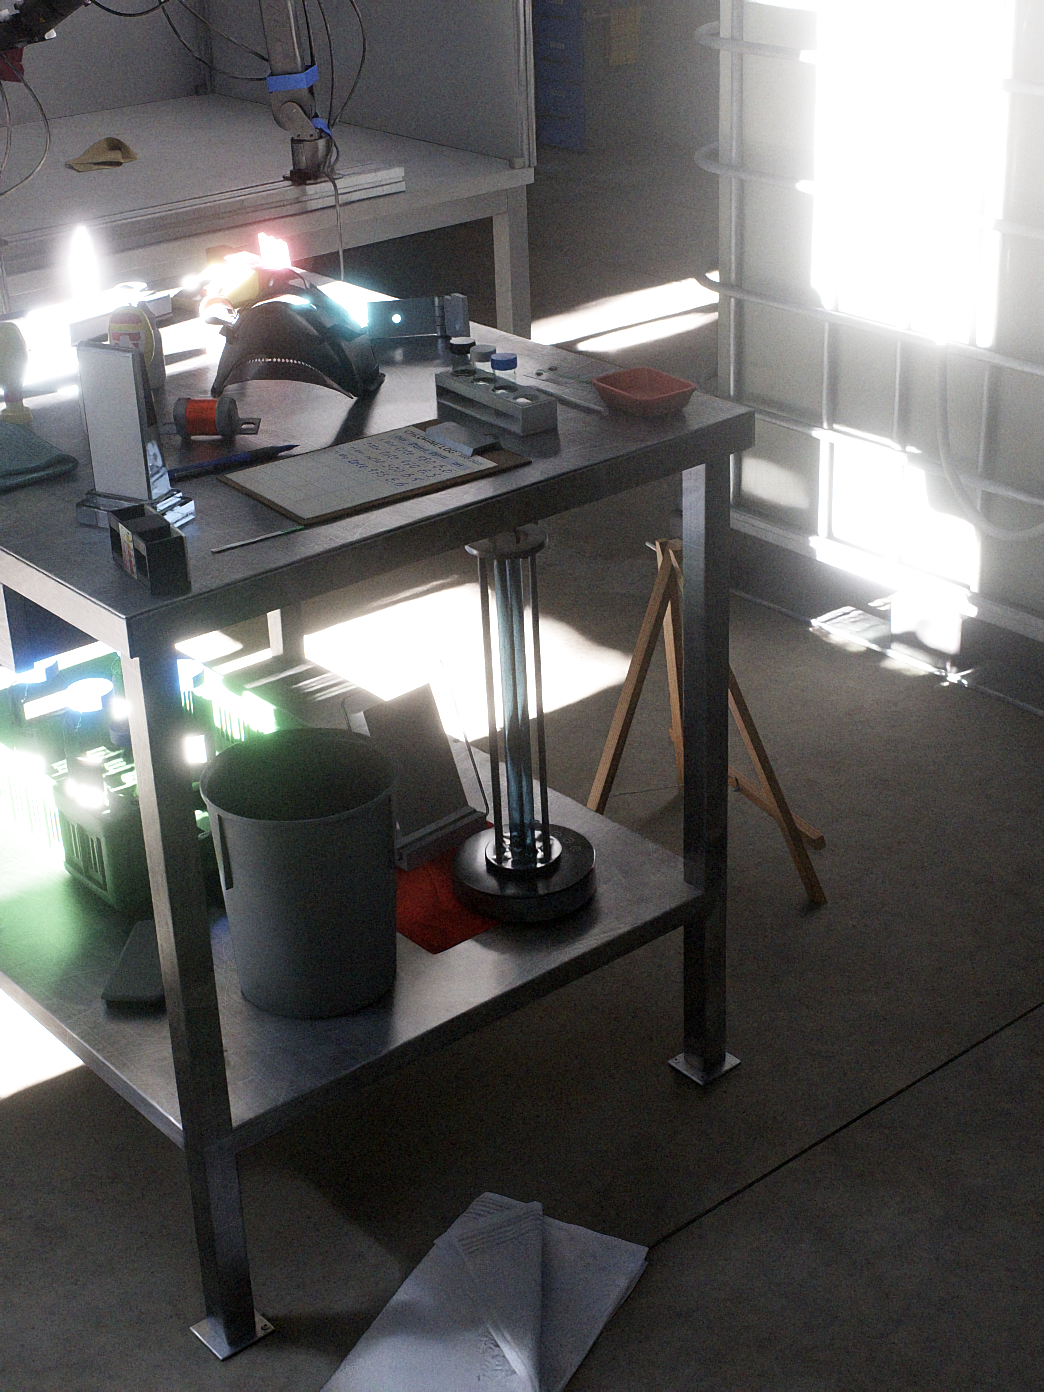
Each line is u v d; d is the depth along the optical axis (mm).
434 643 3560
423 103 3771
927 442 3278
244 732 2597
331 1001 2138
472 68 3632
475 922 2298
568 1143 2349
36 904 2367
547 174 6768
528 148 3567
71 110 4141
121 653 1735
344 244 3401
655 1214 2236
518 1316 2053
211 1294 2066
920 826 2951
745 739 2725
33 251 3067
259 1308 2129
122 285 2480
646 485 4201
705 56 6887
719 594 2196
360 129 3917
